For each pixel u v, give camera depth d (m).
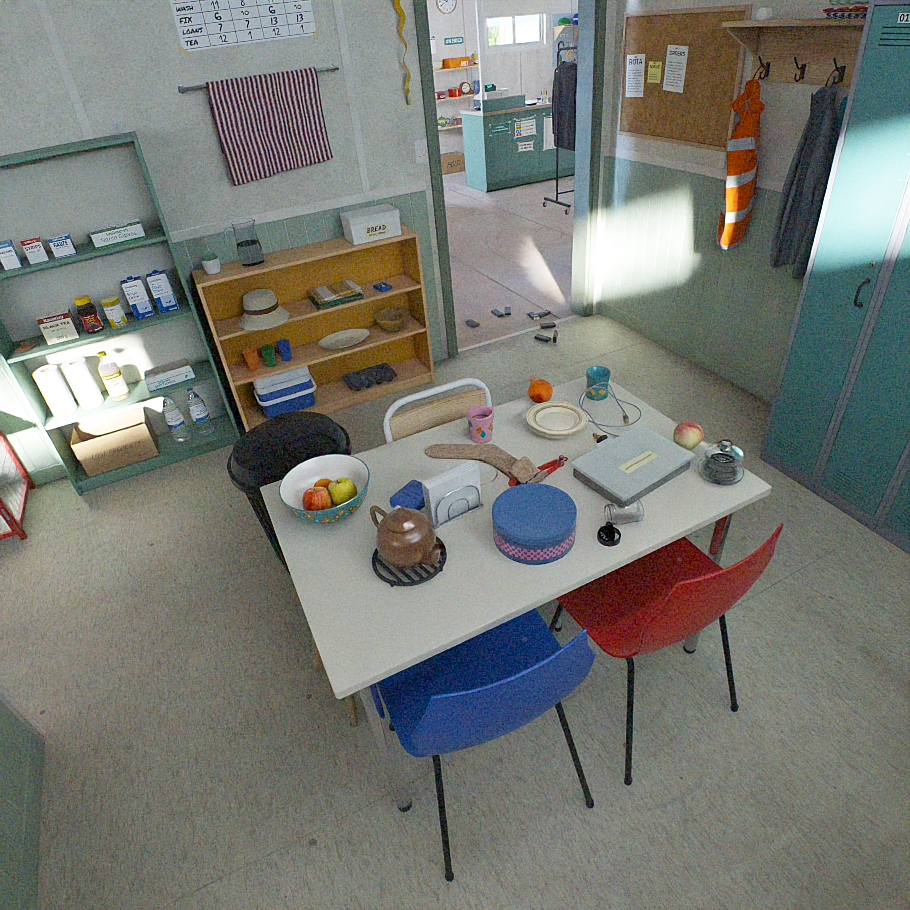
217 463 3.117
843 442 2.332
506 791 1.673
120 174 2.563
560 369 3.621
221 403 3.325
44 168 2.425
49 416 2.827
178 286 2.912
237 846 1.603
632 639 1.520
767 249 2.846
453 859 1.541
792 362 2.431
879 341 2.066
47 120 2.353
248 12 2.471
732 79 2.682
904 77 1.708
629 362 3.623
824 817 1.532
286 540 1.517
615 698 1.876
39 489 3.061
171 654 2.150
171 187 2.688
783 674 1.885
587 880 1.474
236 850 1.595
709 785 1.633
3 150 2.336
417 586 1.359
